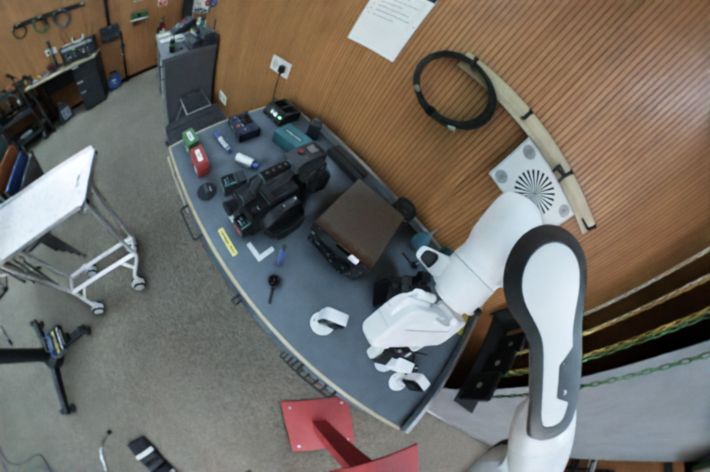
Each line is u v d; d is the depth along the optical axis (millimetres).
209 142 586
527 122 365
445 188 661
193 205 484
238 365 979
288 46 683
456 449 1069
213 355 931
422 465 914
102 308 527
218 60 1071
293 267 546
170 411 532
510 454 100
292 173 521
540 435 72
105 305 574
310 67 700
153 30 930
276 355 1124
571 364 85
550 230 139
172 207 1186
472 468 139
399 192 790
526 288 137
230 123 632
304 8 508
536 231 152
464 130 518
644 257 167
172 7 847
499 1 194
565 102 256
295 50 680
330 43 582
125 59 884
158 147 1267
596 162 257
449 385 1356
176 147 516
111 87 930
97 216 359
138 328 698
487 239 244
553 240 128
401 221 611
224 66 1061
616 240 261
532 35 208
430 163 650
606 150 216
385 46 490
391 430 1084
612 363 269
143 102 1290
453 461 973
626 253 232
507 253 228
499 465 108
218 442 581
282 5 532
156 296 884
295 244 576
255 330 1145
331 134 797
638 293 189
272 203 493
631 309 213
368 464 366
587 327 401
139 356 606
